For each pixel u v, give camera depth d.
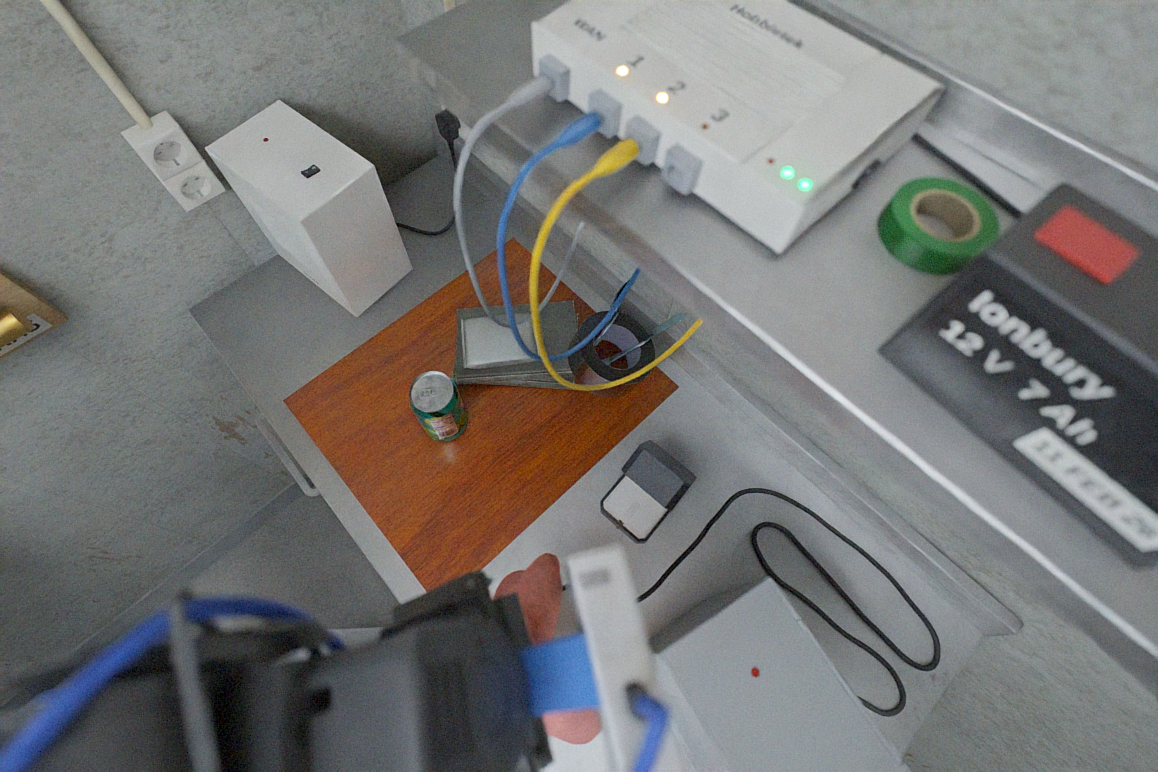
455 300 0.954
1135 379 0.220
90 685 0.159
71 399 0.961
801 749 0.469
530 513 0.792
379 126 1.023
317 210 0.741
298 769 0.189
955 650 0.715
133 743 0.165
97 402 1.000
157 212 0.850
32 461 0.989
